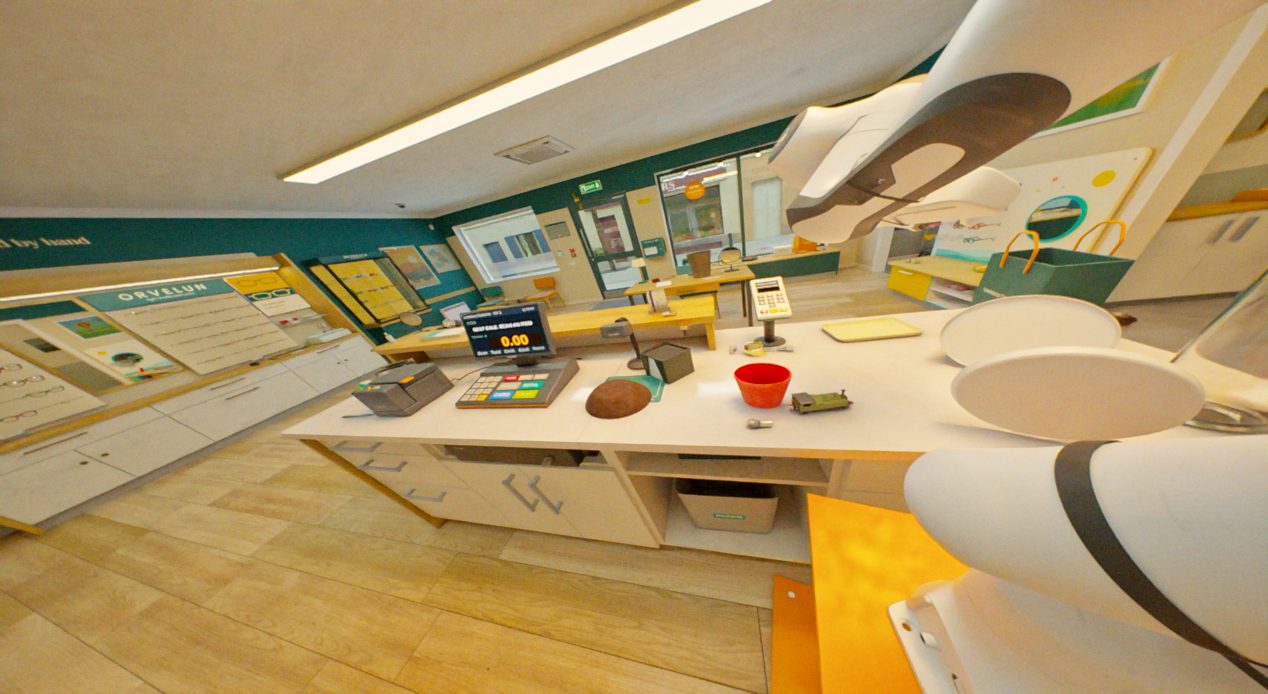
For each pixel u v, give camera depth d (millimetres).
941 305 2408
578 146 3347
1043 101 137
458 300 5818
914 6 1939
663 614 914
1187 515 115
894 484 549
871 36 2216
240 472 2230
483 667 878
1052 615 202
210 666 1021
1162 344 1619
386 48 1399
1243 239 1680
